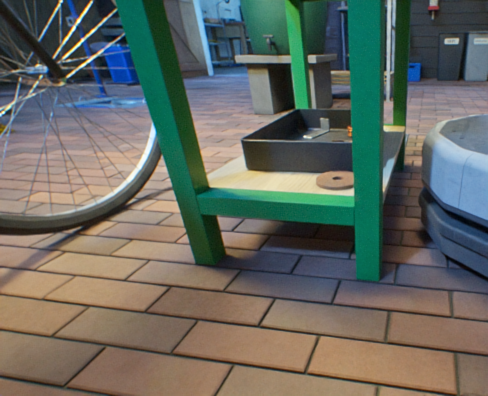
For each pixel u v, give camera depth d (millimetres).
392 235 784
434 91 3329
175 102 540
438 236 662
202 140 1589
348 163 688
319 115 1044
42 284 625
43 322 538
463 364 463
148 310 563
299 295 593
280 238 773
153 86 521
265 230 807
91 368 460
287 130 963
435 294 596
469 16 4316
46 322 538
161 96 526
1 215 649
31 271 662
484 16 4289
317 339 512
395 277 649
